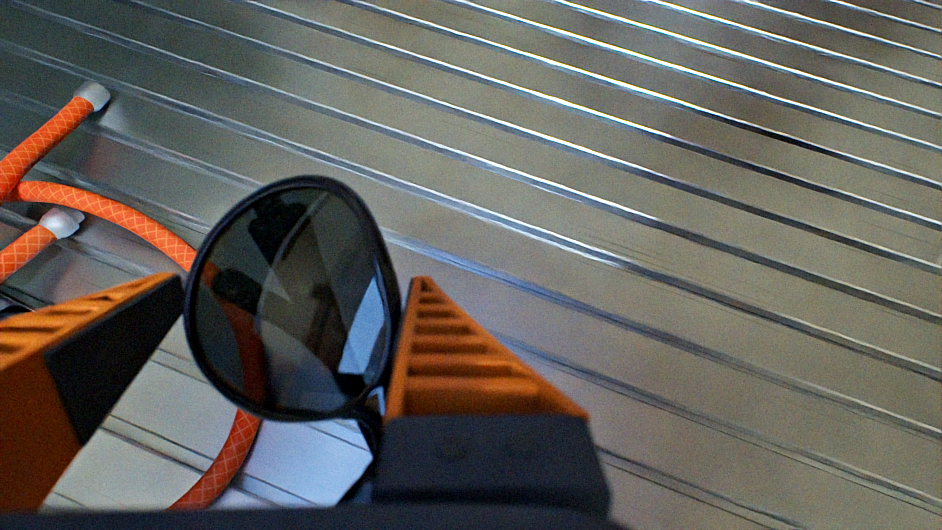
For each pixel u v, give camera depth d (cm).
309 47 47.8
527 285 38.3
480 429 6.6
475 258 38.4
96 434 30.8
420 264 37.8
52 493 30.2
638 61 50.1
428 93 46.1
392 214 39.7
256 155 41.5
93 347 9.3
